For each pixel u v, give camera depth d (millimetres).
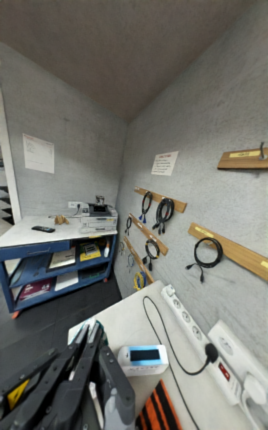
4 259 647
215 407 273
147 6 373
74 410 62
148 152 800
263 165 276
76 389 71
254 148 306
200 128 451
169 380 296
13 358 683
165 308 471
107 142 1129
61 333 830
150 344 354
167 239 588
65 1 407
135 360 273
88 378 87
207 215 410
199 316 419
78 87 830
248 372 274
